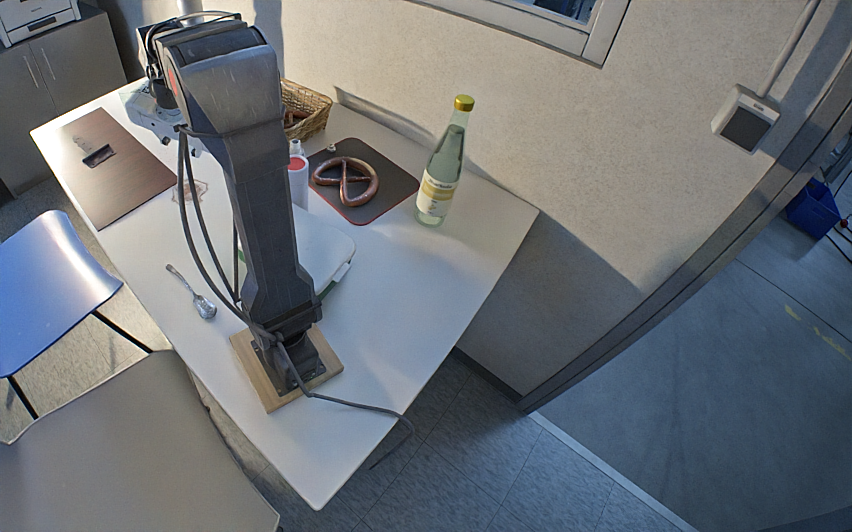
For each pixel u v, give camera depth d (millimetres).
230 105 283
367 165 811
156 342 1322
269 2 1032
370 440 460
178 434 707
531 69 616
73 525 573
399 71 844
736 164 409
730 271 1353
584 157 616
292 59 1095
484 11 638
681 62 419
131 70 2182
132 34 1892
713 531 680
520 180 748
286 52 1097
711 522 701
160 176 845
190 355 553
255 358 532
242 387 518
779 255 1373
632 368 1124
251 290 396
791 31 270
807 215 1433
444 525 877
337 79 1005
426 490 951
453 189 644
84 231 1714
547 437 1012
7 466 587
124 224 748
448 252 673
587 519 818
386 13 784
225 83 280
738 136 363
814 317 1082
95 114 1060
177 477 648
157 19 1592
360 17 840
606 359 751
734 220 432
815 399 835
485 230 705
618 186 587
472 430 1061
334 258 595
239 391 514
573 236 707
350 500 949
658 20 418
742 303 1224
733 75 366
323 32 950
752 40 326
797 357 982
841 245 1342
